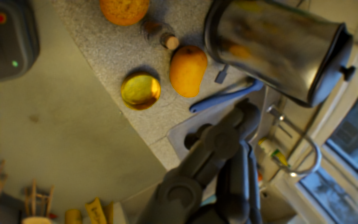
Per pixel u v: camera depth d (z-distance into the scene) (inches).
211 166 2.93
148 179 91.93
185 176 2.87
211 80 15.22
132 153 70.91
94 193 77.46
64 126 47.34
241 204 2.59
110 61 9.96
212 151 2.98
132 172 80.21
